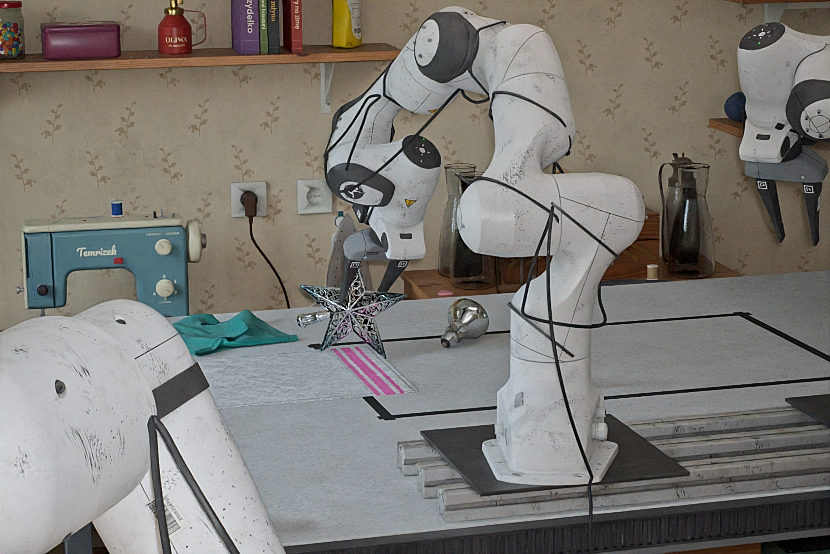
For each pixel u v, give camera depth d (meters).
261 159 4.377
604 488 2.619
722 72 4.574
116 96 4.278
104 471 1.107
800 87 2.800
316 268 4.456
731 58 4.572
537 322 2.632
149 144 4.315
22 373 1.075
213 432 1.232
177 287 4.136
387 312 3.756
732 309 3.753
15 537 1.038
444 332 3.594
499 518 2.585
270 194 4.397
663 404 3.111
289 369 3.338
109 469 1.113
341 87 4.383
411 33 4.393
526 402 2.628
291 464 2.823
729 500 2.657
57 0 4.208
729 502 2.649
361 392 3.189
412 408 3.103
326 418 3.052
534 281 2.669
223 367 3.355
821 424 2.935
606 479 2.593
